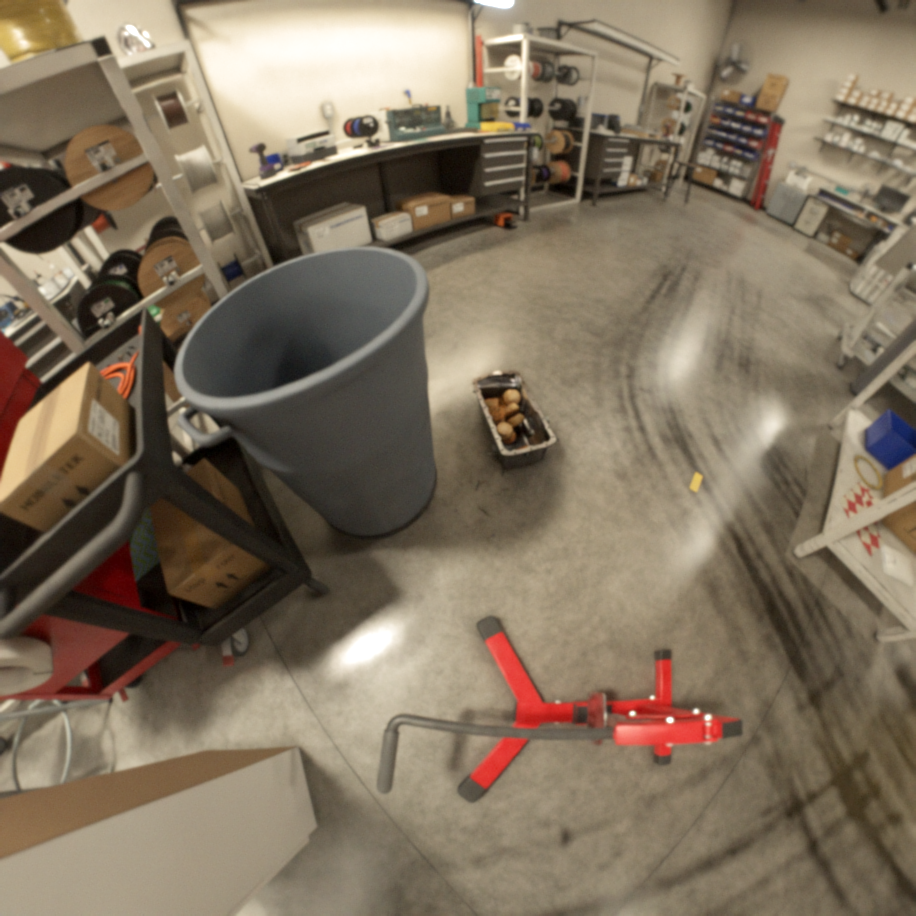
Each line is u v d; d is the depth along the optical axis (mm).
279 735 808
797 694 728
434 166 2511
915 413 1398
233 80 1191
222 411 451
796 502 1140
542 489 1272
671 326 1840
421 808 696
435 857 605
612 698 849
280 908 482
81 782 334
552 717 809
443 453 1382
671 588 1023
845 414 1237
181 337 1077
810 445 1303
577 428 1420
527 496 1259
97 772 629
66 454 308
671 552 1095
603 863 556
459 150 2169
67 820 194
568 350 1704
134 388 583
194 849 308
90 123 632
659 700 795
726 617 935
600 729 546
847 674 714
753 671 812
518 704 840
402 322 518
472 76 2006
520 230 2707
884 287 2118
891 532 805
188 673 896
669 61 2352
